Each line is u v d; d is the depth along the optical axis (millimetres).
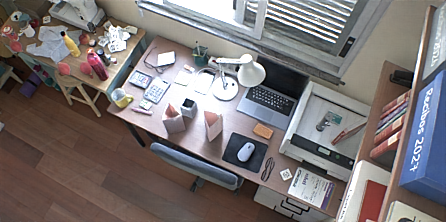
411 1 1025
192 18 1758
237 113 1815
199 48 1897
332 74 1616
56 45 1996
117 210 2338
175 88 1881
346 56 1507
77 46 2008
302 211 1845
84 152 2514
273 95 1838
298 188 1644
